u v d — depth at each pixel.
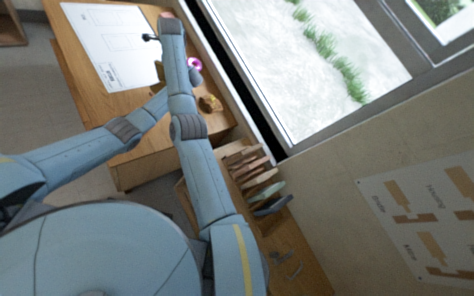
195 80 0.791
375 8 0.656
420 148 0.591
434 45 0.595
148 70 1.101
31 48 1.694
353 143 0.739
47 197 1.358
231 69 1.246
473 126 0.497
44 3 0.989
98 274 0.228
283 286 0.939
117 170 0.944
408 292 0.755
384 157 0.673
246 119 1.134
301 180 0.995
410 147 0.609
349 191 0.812
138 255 0.252
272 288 0.912
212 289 0.341
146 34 0.693
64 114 1.606
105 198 1.504
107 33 1.078
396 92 0.682
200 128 0.558
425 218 0.634
